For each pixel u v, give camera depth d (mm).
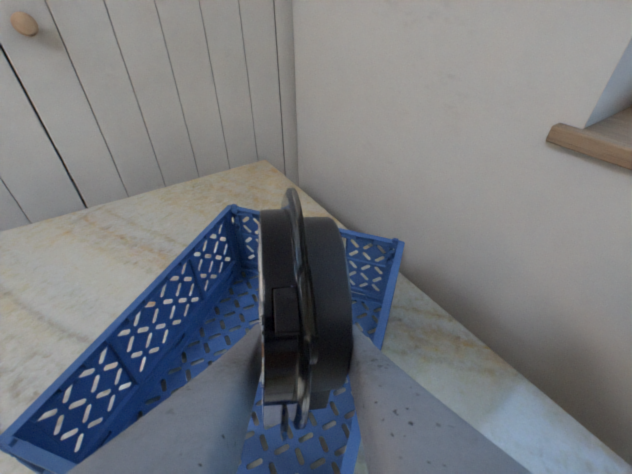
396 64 654
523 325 640
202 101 831
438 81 596
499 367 446
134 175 829
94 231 647
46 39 622
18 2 580
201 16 740
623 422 558
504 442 378
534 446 376
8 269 569
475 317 730
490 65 517
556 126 460
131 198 734
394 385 86
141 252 605
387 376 91
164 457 61
